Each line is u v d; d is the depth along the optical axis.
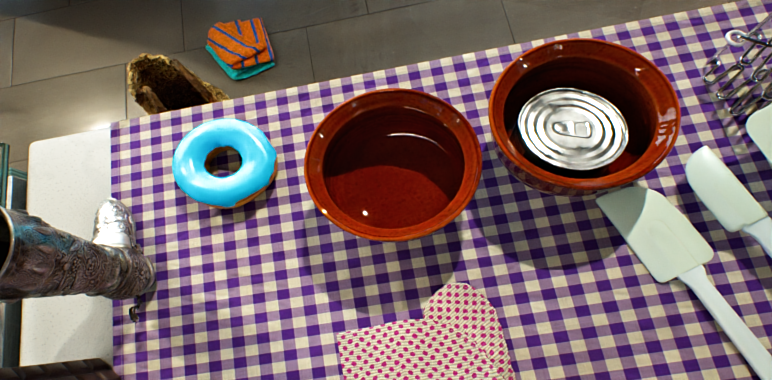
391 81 0.494
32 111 1.604
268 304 0.444
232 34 1.521
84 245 0.363
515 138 0.410
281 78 1.522
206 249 0.467
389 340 0.418
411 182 0.451
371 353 0.417
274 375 0.426
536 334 0.409
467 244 0.437
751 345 0.378
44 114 1.595
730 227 0.393
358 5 1.564
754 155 0.429
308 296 0.442
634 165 0.371
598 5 1.458
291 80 1.515
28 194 0.511
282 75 1.524
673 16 0.476
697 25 0.470
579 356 0.400
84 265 0.357
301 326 0.435
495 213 0.442
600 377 0.393
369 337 0.421
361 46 1.519
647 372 0.390
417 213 0.440
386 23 1.532
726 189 0.394
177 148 0.467
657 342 0.396
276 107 0.502
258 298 0.447
